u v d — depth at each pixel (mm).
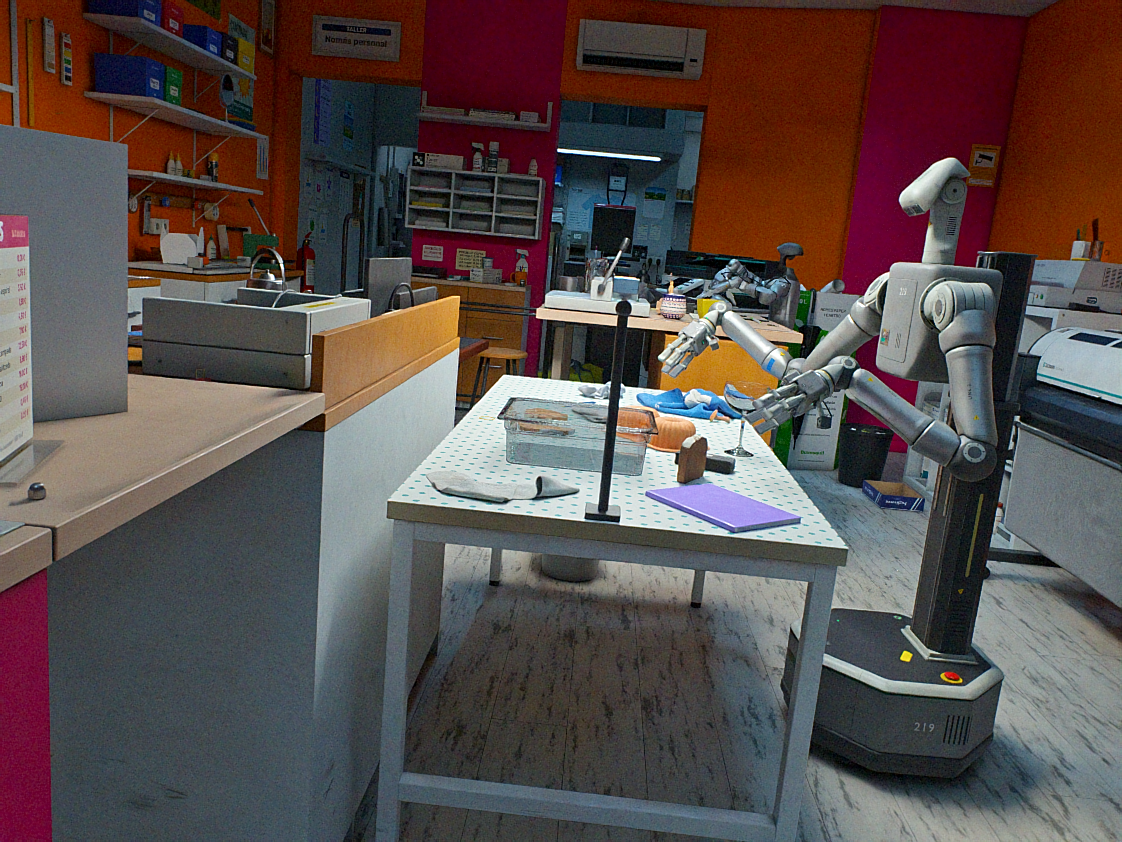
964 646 2215
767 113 6112
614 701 2397
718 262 5732
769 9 6005
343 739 1560
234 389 1219
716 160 6251
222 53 4908
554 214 8711
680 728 2290
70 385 962
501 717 2263
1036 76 5495
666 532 1469
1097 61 4800
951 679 2117
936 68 5767
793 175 6129
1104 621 3331
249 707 1355
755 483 1837
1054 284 4048
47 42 3786
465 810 1881
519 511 1493
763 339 2591
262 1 5960
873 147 5875
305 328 1375
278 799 1382
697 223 6354
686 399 2550
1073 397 3182
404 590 1525
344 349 1351
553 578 3249
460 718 2240
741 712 2401
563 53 6191
